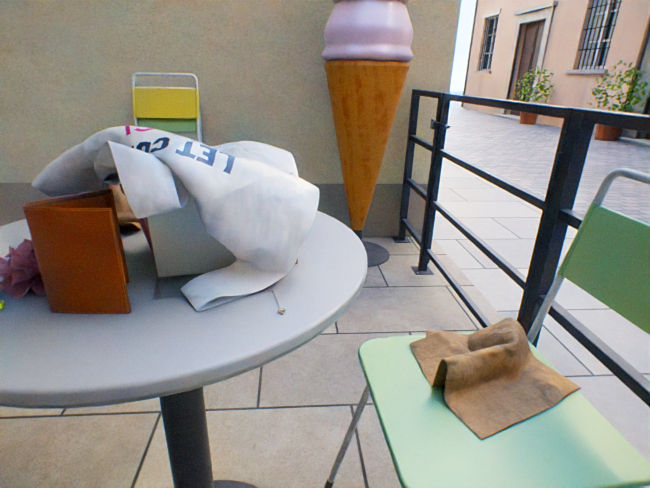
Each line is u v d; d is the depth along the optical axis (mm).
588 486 574
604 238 766
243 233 455
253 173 457
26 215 397
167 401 674
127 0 2146
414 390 742
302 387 1414
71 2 2132
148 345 390
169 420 691
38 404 336
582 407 712
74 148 458
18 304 453
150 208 412
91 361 367
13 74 2237
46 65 2232
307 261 572
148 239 561
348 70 1941
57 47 2204
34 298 465
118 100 2324
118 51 2232
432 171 2055
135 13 2170
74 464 1120
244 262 502
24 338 396
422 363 804
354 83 1961
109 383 341
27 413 1283
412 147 2464
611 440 647
